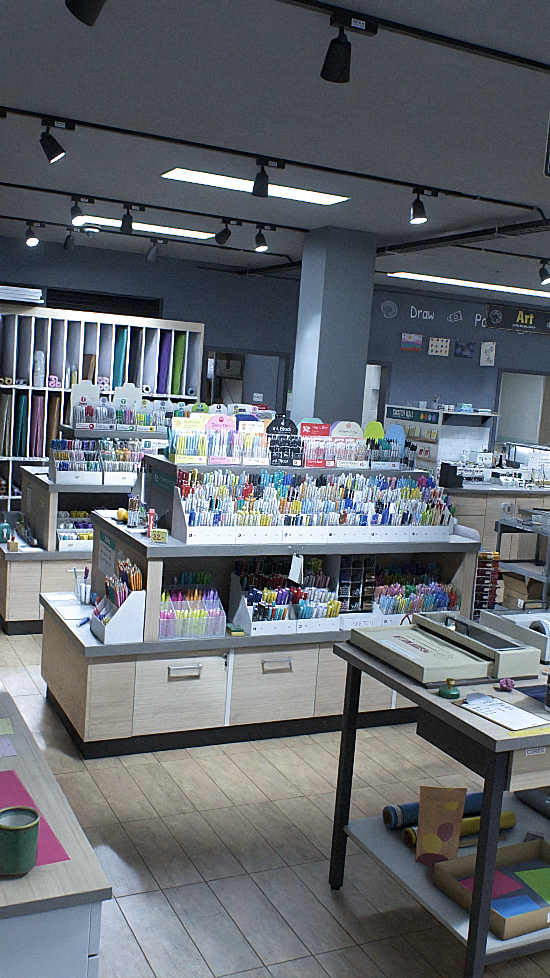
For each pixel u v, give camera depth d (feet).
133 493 16.656
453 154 15.513
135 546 14.328
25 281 30.892
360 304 24.316
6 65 12.547
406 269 31.324
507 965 9.832
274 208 21.760
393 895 11.017
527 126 13.574
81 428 20.901
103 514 16.312
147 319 30.604
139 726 14.248
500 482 30.646
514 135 14.098
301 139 15.278
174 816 12.554
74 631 14.339
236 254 30.726
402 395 37.856
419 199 18.113
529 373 40.458
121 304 32.512
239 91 12.927
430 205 20.005
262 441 15.523
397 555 17.716
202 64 11.904
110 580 14.323
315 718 15.813
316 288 24.116
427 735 9.560
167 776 13.769
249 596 14.930
